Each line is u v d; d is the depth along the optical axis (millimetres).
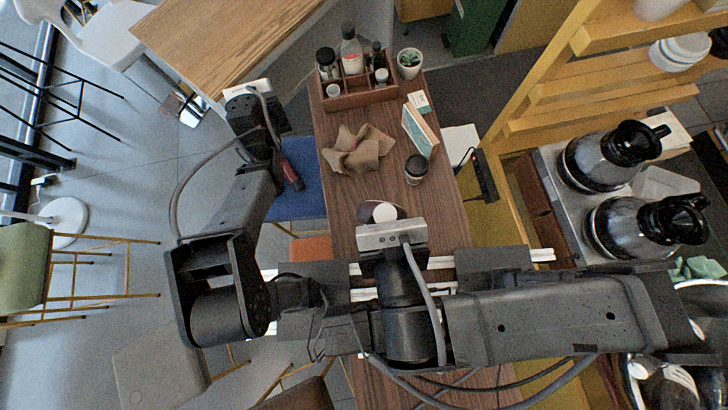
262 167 468
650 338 214
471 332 239
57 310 1503
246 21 1204
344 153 756
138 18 1545
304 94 2156
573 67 655
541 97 640
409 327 244
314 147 1178
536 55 2108
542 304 240
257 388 1597
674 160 1804
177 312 288
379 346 306
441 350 229
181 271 291
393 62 908
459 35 1955
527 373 1008
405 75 858
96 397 1643
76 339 1747
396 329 248
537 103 661
